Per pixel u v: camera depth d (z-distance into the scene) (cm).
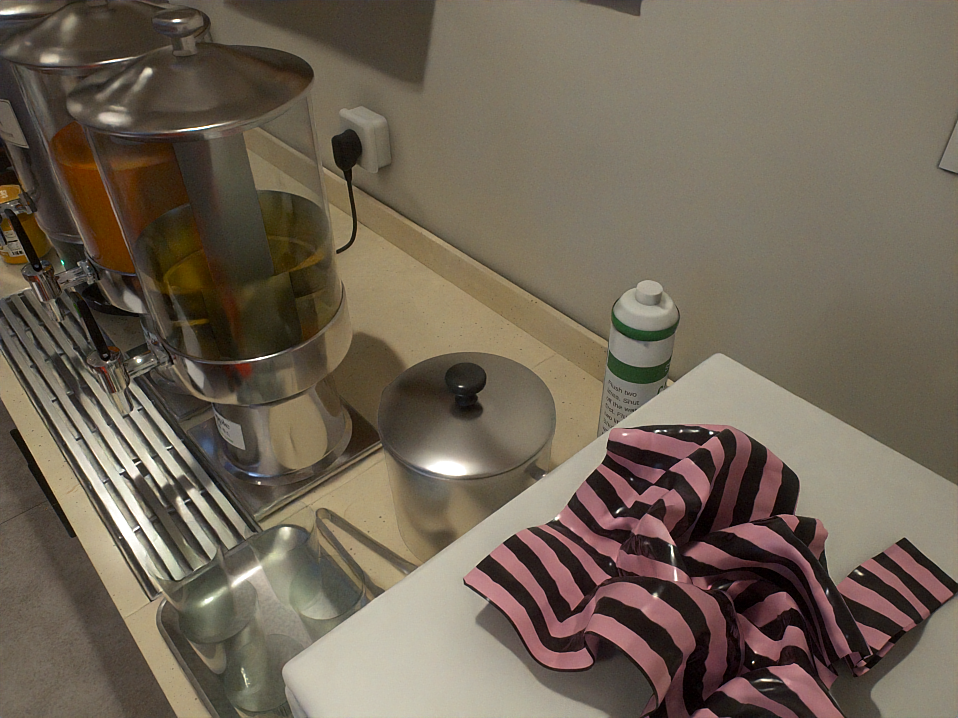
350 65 113.7
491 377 73.1
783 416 58.1
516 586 43.6
